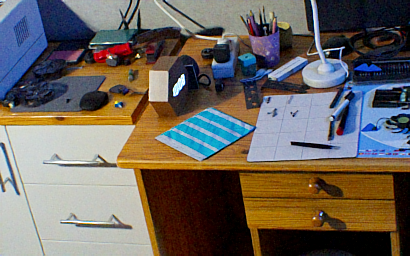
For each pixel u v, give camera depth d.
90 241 2.814
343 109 2.324
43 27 3.012
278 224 2.315
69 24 2.982
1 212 2.848
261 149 2.232
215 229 2.958
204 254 2.852
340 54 2.486
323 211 2.261
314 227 2.292
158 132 2.379
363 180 2.185
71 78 2.755
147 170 2.405
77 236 2.817
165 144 2.324
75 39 2.983
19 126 2.654
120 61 2.808
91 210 2.748
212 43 2.765
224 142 2.280
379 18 2.440
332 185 2.215
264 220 2.320
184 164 2.250
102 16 2.936
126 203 2.699
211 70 2.620
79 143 2.630
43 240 2.863
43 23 3.004
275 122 2.326
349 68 2.506
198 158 2.242
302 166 2.167
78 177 2.695
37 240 2.870
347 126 2.254
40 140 2.660
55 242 2.854
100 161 2.644
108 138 2.595
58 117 2.581
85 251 2.841
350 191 2.211
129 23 2.924
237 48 2.665
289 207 2.280
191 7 2.840
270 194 2.274
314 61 2.519
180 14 2.862
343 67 2.436
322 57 2.438
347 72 2.432
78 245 2.835
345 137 2.214
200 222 2.815
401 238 2.330
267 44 2.539
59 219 2.800
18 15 2.788
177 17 2.870
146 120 2.440
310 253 2.605
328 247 3.075
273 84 2.476
